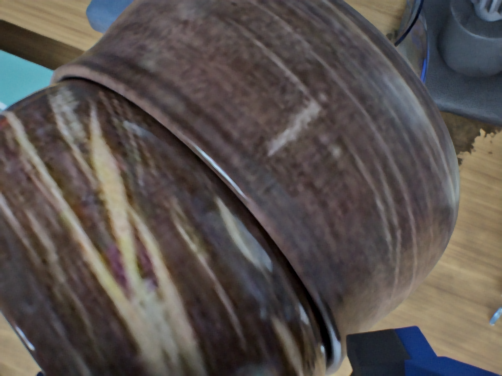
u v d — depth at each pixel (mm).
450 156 165
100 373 127
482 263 561
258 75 147
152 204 134
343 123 148
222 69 148
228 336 134
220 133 142
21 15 665
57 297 127
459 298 550
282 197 143
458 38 581
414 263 166
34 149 141
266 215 140
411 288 175
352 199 149
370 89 151
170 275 131
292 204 144
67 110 147
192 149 141
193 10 157
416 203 158
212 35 152
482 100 602
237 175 140
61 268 129
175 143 143
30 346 123
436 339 538
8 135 147
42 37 655
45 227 132
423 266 171
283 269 144
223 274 135
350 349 152
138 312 129
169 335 131
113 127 142
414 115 156
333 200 148
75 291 128
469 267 560
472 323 542
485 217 576
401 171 154
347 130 148
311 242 145
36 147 141
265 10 154
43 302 126
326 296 149
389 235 156
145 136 142
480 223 574
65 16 663
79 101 149
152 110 143
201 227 135
